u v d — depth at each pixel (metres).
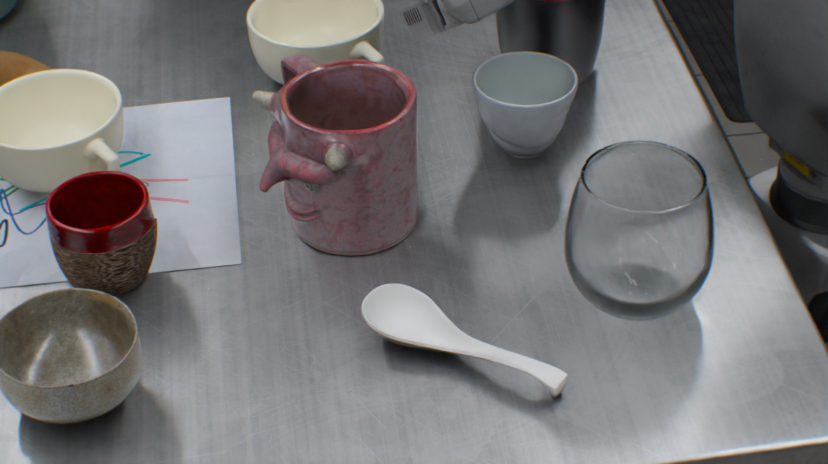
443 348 1.004
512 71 1.192
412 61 1.297
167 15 1.372
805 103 1.229
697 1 3.159
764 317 1.034
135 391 1.000
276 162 1.068
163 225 1.134
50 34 1.356
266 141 1.214
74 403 0.942
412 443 0.957
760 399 0.974
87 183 1.084
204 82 1.284
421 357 1.017
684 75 1.268
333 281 1.080
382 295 1.038
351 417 0.976
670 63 1.283
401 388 0.995
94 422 0.979
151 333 1.044
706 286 1.061
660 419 0.964
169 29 1.353
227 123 1.234
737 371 0.995
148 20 1.367
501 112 1.141
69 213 1.086
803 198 1.313
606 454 0.943
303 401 0.989
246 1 1.386
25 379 0.991
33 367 1.000
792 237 1.324
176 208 1.150
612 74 1.272
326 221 1.086
